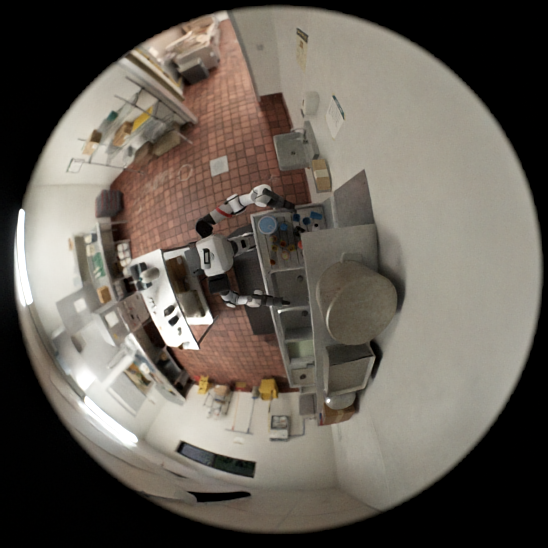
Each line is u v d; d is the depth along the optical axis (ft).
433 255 0.856
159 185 6.732
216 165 6.410
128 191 6.799
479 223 0.316
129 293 8.184
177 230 7.499
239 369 10.242
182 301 7.829
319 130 2.625
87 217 4.512
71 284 3.258
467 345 0.398
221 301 8.523
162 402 7.967
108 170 4.547
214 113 5.324
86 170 2.622
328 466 3.275
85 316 4.082
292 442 5.664
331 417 2.476
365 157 1.483
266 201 2.558
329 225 3.925
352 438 2.411
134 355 7.272
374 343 2.174
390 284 1.293
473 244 0.405
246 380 10.659
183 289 7.027
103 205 5.136
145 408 5.808
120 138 2.489
